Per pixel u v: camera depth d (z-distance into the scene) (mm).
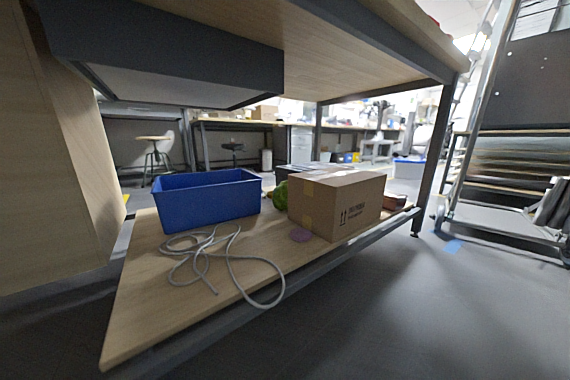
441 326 521
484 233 1025
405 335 497
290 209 737
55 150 409
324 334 500
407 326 521
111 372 419
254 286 423
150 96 710
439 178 2392
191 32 425
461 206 1246
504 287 656
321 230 612
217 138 2813
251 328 515
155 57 398
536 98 715
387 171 2880
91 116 629
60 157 416
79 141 490
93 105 676
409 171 2333
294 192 696
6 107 360
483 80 1744
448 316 550
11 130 370
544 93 701
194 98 747
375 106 3352
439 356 450
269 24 439
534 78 706
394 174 2419
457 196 953
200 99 766
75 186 441
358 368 426
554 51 663
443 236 993
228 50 479
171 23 401
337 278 698
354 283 674
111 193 685
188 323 346
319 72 764
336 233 586
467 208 1211
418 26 449
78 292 635
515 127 1316
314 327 518
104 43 351
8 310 569
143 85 559
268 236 629
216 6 379
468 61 725
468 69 748
